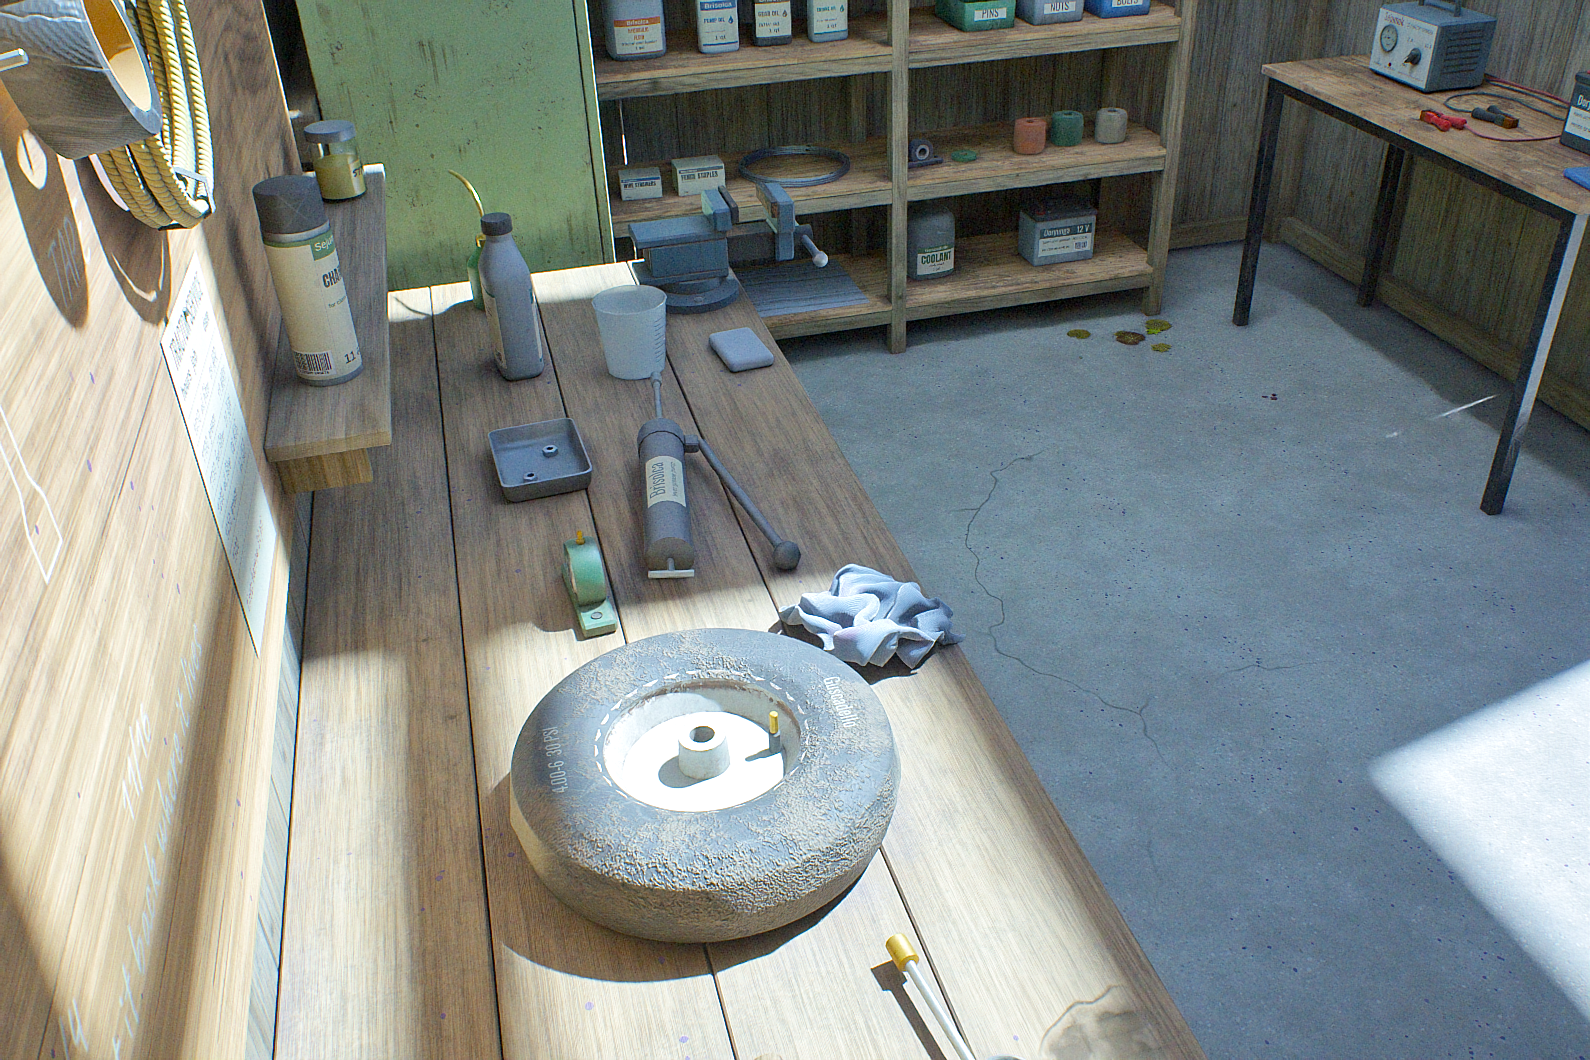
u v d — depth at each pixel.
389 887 1.113
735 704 1.205
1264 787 2.435
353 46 2.072
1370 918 2.179
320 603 1.457
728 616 1.413
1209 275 4.411
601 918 1.040
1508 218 3.646
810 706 1.155
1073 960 1.028
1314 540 3.097
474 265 2.067
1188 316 4.148
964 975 1.020
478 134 2.189
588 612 1.400
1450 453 3.405
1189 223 4.567
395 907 1.095
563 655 1.365
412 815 1.182
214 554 1.019
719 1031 0.985
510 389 1.873
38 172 0.754
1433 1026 2.006
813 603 1.372
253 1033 0.947
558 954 1.049
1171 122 3.835
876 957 1.037
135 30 0.980
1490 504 3.148
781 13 3.519
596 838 1.029
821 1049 0.970
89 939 0.630
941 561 3.074
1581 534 3.082
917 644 1.314
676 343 1.982
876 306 3.898
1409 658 2.729
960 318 4.190
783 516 1.573
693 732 1.140
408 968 1.043
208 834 0.867
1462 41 3.352
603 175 2.279
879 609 1.406
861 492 1.612
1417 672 2.691
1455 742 2.518
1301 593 2.926
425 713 1.297
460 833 1.162
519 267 1.818
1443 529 3.117
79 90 0.698
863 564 1.485
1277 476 3.338
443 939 1.065
